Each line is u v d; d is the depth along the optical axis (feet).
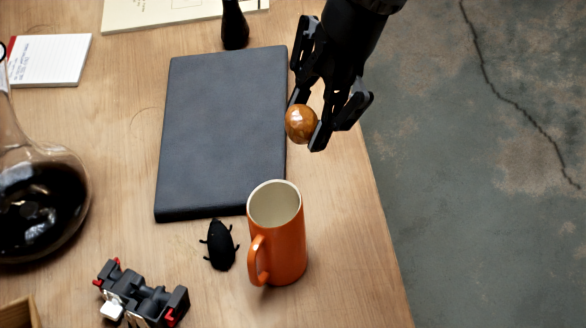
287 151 6.488
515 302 9.247
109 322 5.919
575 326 9.042
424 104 10.695
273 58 6.855
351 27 5.072
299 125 5.306
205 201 6.238
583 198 9.799
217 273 6.025
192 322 5.855
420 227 9.827
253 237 5.824
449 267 9.536
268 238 5.757
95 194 6.470
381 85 10.914
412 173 10.204
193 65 6.904
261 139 6.466
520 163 10.120
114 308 5.890
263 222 6.005
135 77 7.013
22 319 5.868
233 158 6.405
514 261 9.491
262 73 6.788
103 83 7.016
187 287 5.994
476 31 11.200
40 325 5.847
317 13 7.161
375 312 5.753
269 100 6.645
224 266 6.028
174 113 6.677
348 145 6.458
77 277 6.125
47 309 6.020
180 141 6.535
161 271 6.079
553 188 9.905
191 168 6.398
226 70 6.842
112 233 6.280
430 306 9.325
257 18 7.202
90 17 7.408
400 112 10.671
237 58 6.894
